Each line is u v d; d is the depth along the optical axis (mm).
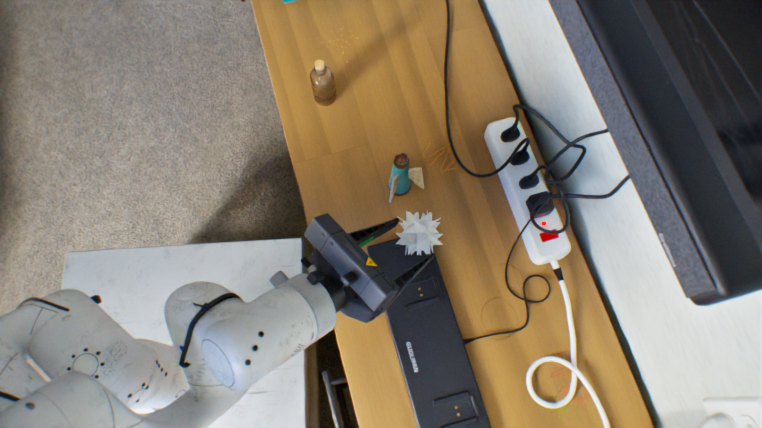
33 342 673
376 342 844
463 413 799
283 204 1500
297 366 960
